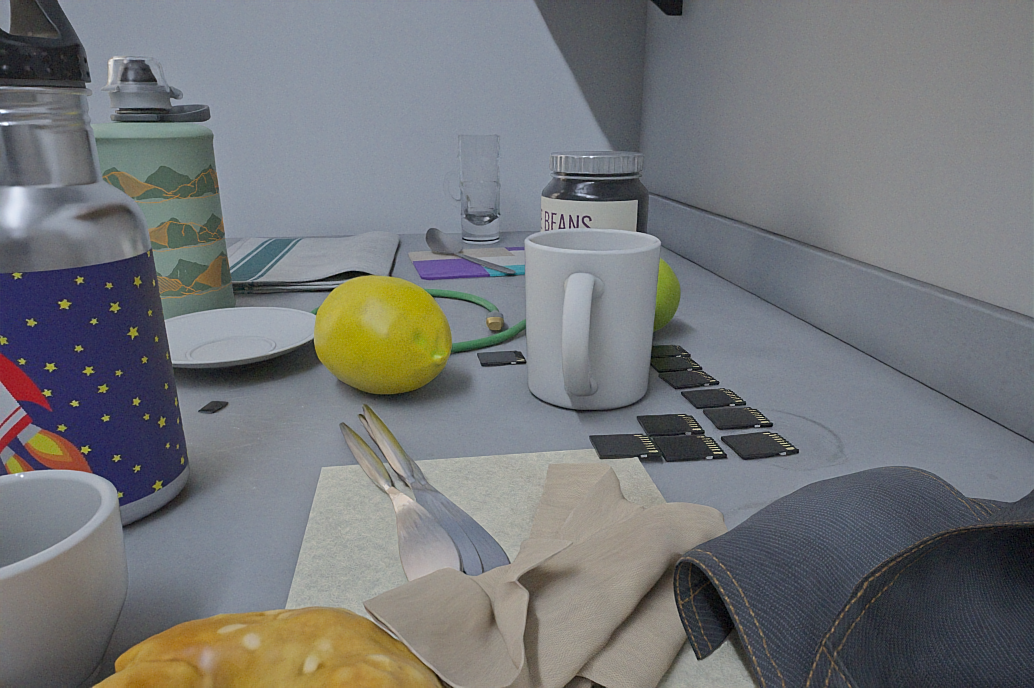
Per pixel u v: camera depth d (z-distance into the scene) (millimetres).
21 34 260
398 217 1014
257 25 908
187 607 243
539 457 340
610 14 968
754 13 672
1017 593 236
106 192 266
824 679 180
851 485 259
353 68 941
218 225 556
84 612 191
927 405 413
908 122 470
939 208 446
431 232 866
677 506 261
